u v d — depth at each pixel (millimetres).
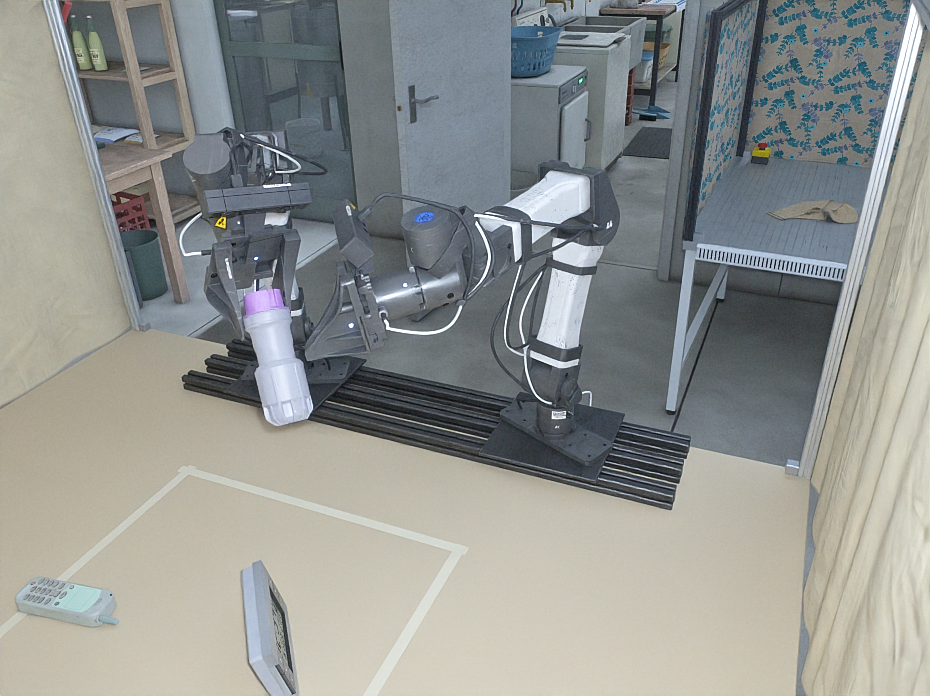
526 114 4648
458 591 1057
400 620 1017
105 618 1011
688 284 2686
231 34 4905
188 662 968
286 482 1267
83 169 1568
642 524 1162
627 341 3465
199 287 4074
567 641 982
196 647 987
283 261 958
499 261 963
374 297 896
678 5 7279
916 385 601
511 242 981
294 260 964
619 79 5307
